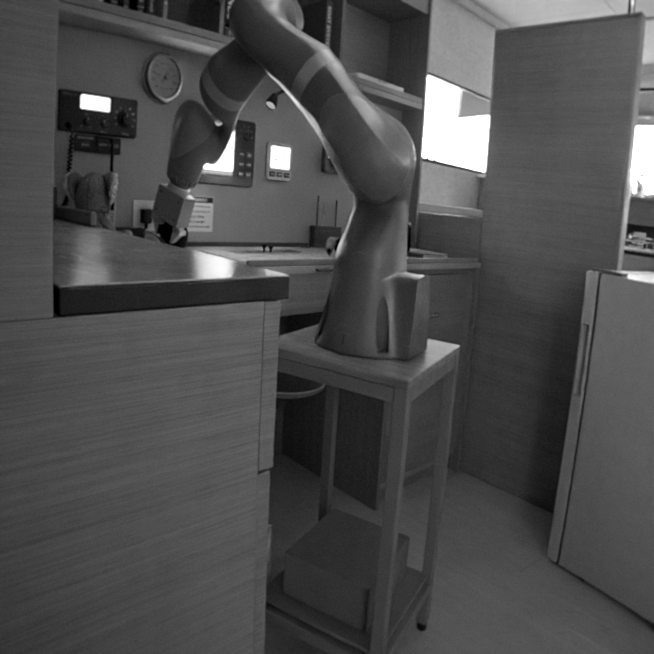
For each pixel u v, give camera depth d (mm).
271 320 524
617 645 1421
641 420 1519
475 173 3297
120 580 445
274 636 1394
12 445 368
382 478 2061
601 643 1428
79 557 415
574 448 1710
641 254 2518
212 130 1517
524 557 1820
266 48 1203
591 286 1649
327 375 1130
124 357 422
